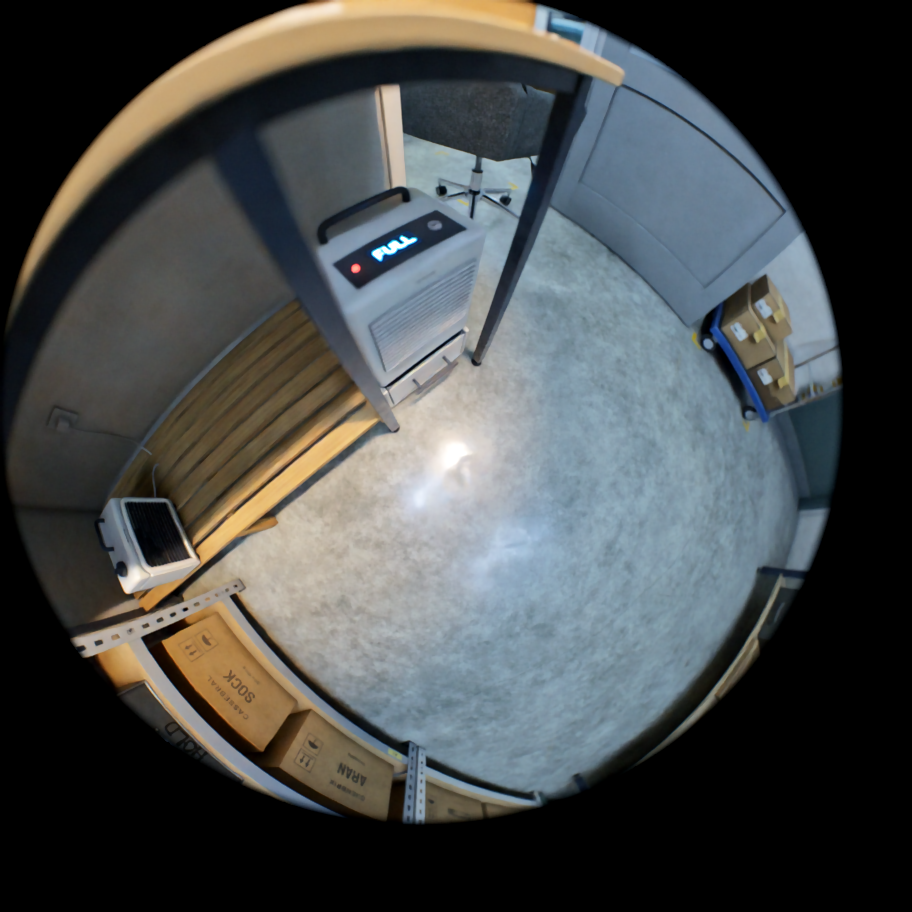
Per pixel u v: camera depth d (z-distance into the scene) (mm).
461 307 574
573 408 831
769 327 494
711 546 635
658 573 642
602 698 484
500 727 491
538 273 991
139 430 552
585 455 786
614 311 942
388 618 662
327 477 788
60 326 190
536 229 341
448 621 656
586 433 806
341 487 779
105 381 367
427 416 834
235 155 71
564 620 632
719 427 784
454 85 345
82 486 404
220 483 571
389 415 629
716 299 685
